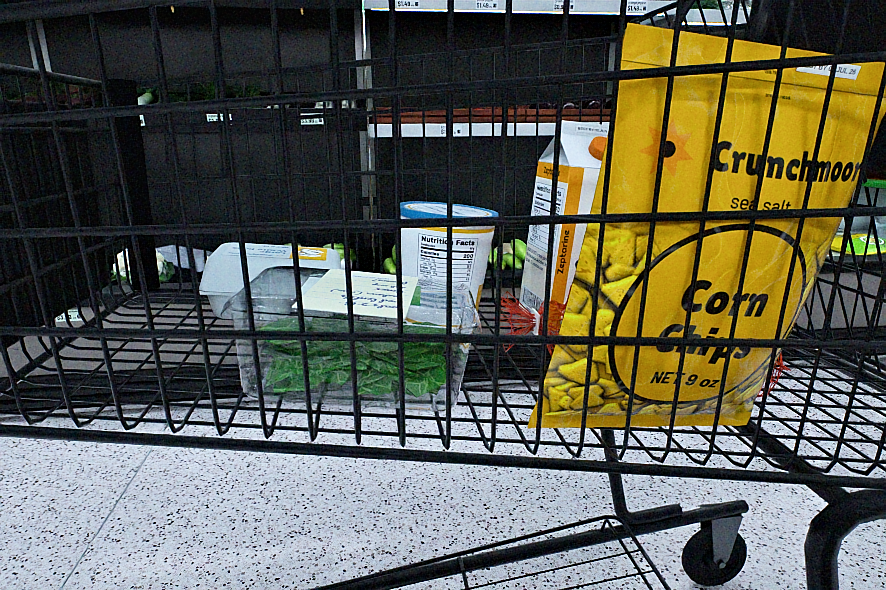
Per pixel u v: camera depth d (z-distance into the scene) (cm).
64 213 54.8
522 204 261.1
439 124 193.6
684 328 37.7
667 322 38.8
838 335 204.2
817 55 35.4
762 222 35.9
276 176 71.3
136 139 65.9
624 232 36.3
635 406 43.8
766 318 39.6
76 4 29.4
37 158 50.7
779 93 34.6
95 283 60.4
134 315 61.6
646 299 37.7
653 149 34.4
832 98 35.7
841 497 42.7
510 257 211.0
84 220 58.7
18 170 47.2
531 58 244.1
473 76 242.9
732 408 46.8
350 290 35.7
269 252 64.6
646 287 36.5
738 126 34.4
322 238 253.0
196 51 226.2
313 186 246.4
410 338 36.8
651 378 41.8
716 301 38.1
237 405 44.5
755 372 43.4
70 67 221.8
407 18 233.1
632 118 34.2
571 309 40.3
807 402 39.9
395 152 32.9
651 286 37.4
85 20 218.2
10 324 45.8
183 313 173.5
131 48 222.9
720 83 34.0
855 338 206.8
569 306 40.4
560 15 218.3
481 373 189.3
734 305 38.4
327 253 67.2
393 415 45.3
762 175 34.4
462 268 62.8
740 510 103.4
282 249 66.7
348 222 34.2
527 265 75.3
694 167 34.7
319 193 247.5
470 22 236.9
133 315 61.6
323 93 31.6
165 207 240.6
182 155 235.9
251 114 184.3
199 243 246.5
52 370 47.4
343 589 85.6
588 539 95.8
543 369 38.1
